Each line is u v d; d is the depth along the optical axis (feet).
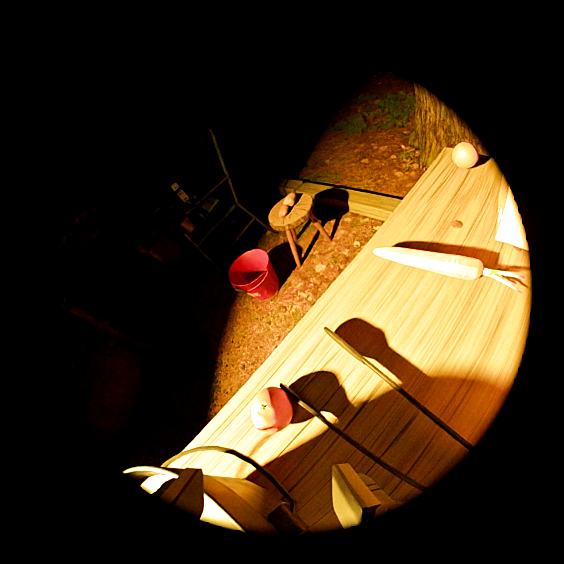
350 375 0.824
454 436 0.536
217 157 4.294
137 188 8.456
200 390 4.081
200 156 4.967
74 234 7.612
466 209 1.006
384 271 1.016
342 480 0.239
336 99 10.727
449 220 1.015
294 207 4.130
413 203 1.175
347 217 5.110
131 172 8.005
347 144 7.249
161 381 4.619
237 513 0.357
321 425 0.765
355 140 7.214
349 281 1.065
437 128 4.172
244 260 4.646
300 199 4.204
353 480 0.232
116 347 4.793
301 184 6.364
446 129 4.089
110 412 4.023
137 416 4.314
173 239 5.340
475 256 0.862
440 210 1.071
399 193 4.862
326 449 0.712
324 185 5.768
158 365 4.936
